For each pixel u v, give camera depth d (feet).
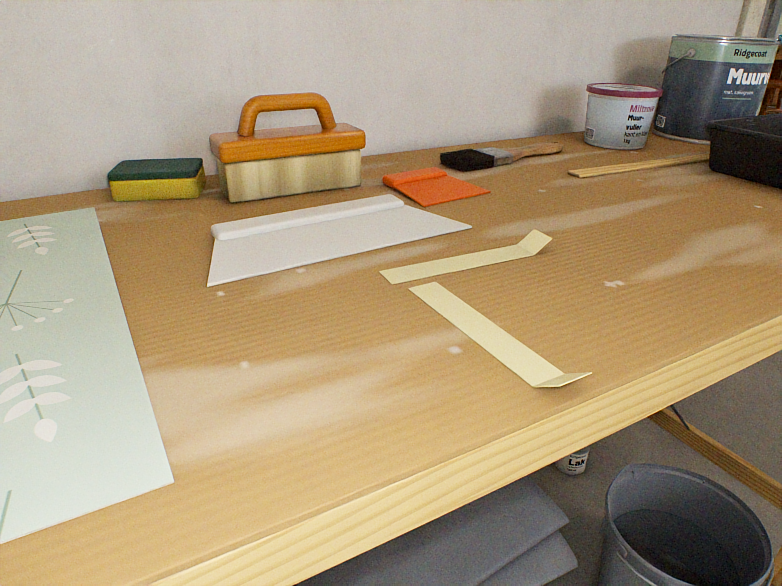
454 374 1.059
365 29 2.436
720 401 4.923
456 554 2.052
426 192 2.064
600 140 2.858
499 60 2.853
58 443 0.868
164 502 0.773
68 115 2.014
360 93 2.552
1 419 0.915
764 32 9.651
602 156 2.694
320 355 1.111
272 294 1.344
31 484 0.791
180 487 0.798
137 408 0.949
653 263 1.542
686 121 3.012
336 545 0.826
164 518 0.748
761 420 4.690
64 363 1.065
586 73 3.187
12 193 2.027
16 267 1.456
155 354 1.105
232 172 1.909
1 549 0.696
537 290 1.382
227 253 1.525
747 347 1.290
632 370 1.076
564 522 2.191
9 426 0.900
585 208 1.968
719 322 1.249
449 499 0.925
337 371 1.063
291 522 0.756
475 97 2.876
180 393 0.994
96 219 1.794
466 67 2.773
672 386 1.171
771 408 4.836
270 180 1.985
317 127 2.094
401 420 0.938
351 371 1.063
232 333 1.181
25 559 0.685
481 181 2.258
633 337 1.187
